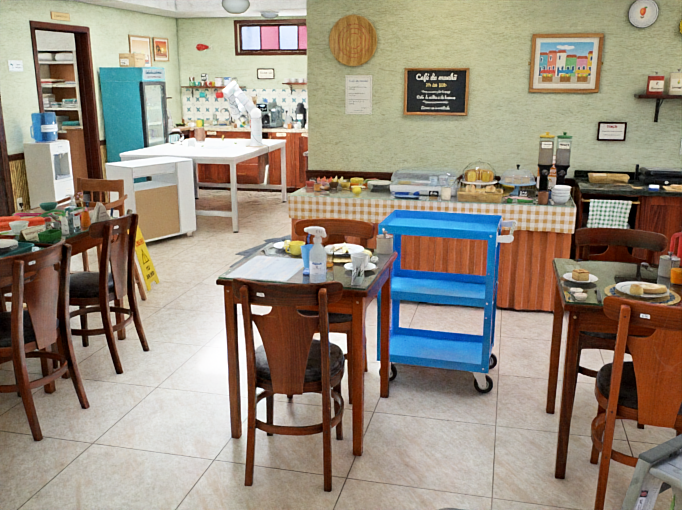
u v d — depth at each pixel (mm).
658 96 4815
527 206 4673
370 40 5365
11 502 2717
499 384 3750
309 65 5533
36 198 7003
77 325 4627
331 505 2699
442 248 4909
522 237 4743
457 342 3982
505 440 3178
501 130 5313
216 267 6014
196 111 10249
